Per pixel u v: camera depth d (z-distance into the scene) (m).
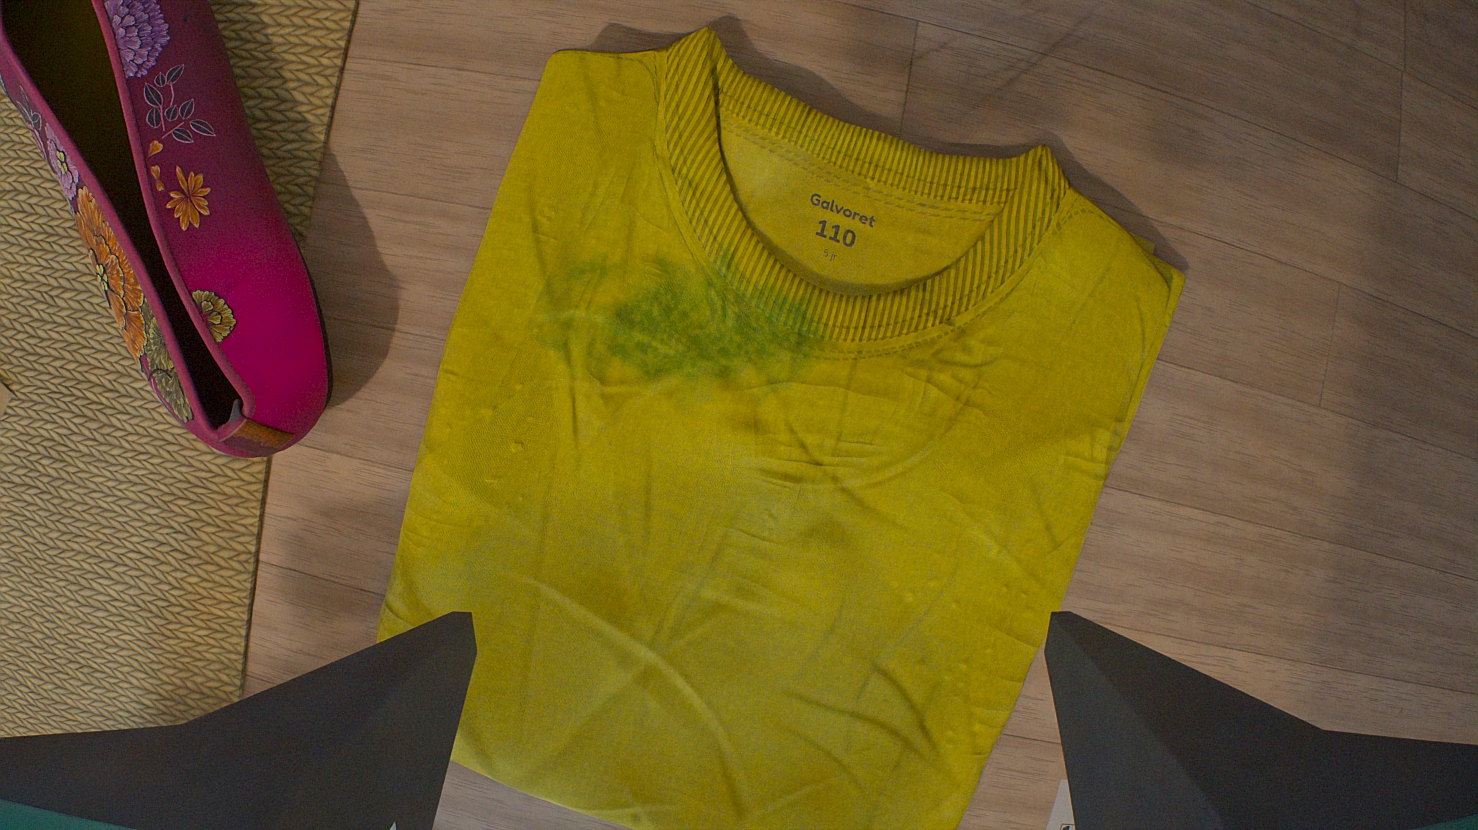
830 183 0.273
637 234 0.275
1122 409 0.253
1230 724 0.077
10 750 0.081
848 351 0.265
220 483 0.321
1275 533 0.271
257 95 0.305
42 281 0.325
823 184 0.272
